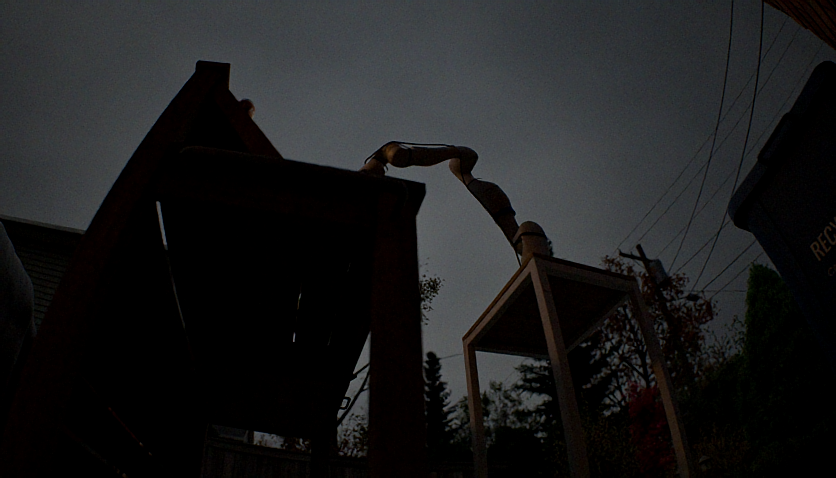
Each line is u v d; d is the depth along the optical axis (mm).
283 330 1190
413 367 596
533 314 1221
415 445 521
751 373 3829
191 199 703
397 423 535
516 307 1191
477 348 1307
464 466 5604
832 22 476
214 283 1027
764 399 3356
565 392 796
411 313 654
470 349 1285
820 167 597
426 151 1498
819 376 2732
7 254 1179
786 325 3384
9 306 1198
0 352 1118
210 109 940
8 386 1232
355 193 816
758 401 3463
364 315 956
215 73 959
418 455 513
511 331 1287
